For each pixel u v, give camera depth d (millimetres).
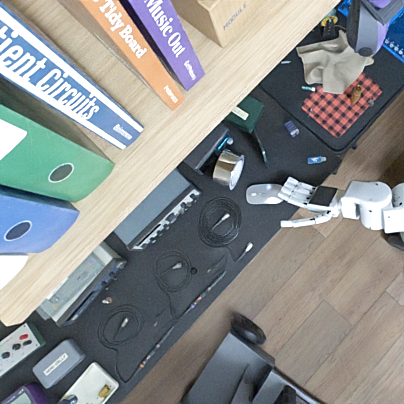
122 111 327
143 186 365
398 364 1792
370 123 1221
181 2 357
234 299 1849
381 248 1883
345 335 1816
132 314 1066
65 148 293
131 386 1037
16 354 1022
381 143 1975
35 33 218
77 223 360
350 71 1238
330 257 1878
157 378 1792
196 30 392
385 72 1249
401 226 914
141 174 367
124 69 386
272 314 1835
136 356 1050
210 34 376
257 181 1130
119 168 368
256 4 385
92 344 1057
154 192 1033
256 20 394
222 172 1033
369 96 1231
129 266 1092
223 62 386
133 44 271
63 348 1024
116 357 1047
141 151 371
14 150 252
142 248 1084
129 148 372
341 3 1293
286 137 1153
